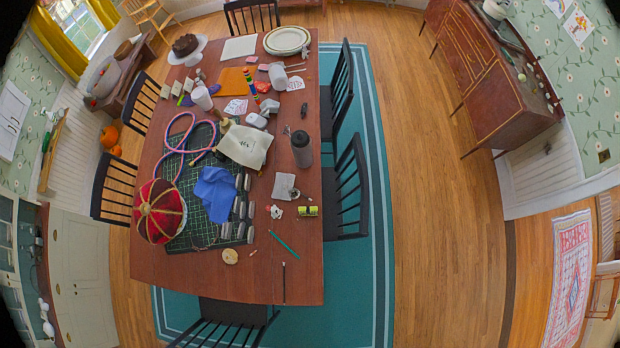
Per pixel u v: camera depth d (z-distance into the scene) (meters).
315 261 0.827
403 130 1.810
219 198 0.875
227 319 1.005
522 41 1.008
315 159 0.936
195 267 0.812
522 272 1.440
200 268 0.812
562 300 1.259
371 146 1.761
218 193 0.883
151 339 1.288
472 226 1.584
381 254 1.539
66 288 0.795
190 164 0.909
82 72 1.146
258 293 0.791
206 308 1.017
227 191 0.890
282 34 1.120
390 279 1.488
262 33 1.169
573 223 1.521
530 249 1.496
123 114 0.885
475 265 1.494
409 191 1.668
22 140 0.530
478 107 1.360
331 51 2.054
